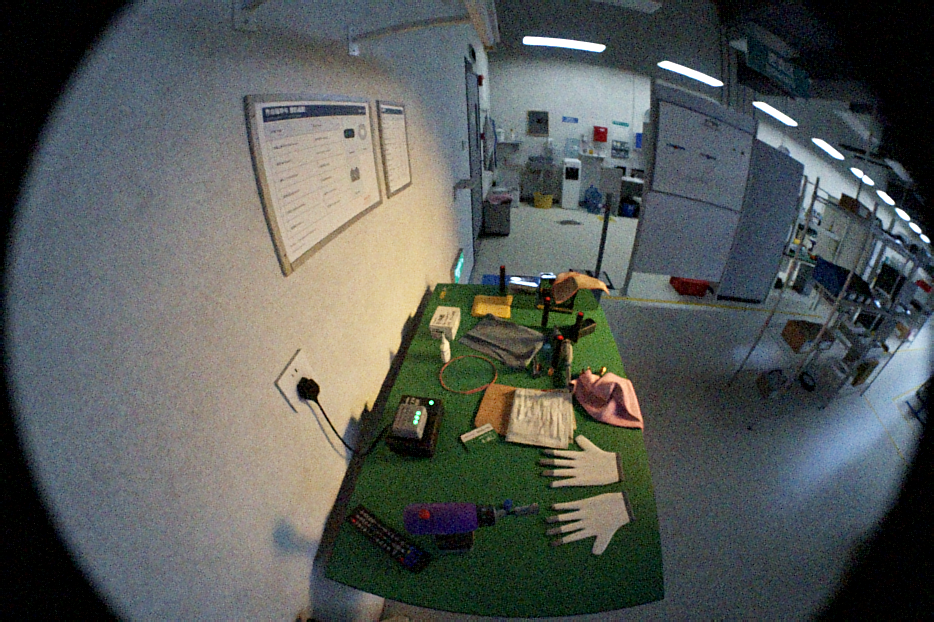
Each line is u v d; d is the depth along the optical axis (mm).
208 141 211
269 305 391
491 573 406
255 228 340
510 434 677
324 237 518
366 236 710
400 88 755
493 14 337
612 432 658
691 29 2247
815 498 565
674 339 1978
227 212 280
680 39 2500
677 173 1753
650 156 1739
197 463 219
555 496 540
